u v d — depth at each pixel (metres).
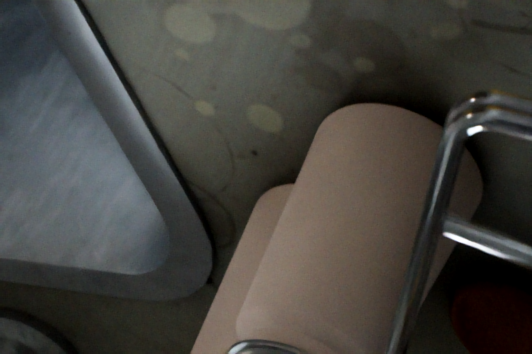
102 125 0.637
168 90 0.457
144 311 0.601
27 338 0.656
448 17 0.374
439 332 0.511
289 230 0.395
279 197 0.461
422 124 0.402
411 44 0.389
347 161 0.399
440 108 0.406
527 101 0.068
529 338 0.474
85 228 0.600
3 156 0.654
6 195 0.636
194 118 0.464
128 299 0.598
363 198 0.391
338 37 0.399
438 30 0.379
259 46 0.418
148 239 0.578
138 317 0.608
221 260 0.535
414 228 0.392
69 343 0.662
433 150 0.401
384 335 0.385
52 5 0.441
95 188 0.613
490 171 0.420
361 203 0.390
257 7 0.403
